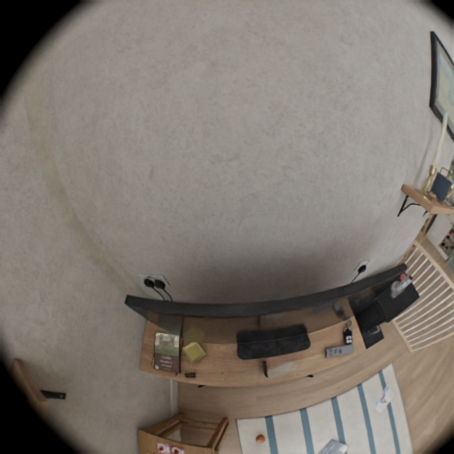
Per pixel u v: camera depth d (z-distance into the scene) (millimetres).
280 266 539
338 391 483
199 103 199
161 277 515
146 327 501
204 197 335
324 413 359
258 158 291
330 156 295
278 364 439
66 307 135
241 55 140
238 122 238
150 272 504
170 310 205
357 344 450
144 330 509
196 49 115
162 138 229
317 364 417
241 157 286
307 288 704
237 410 442
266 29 96
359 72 143
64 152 133
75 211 229
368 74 140
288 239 453
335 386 525
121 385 178
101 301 300
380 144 264
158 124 207
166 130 220
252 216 385
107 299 336
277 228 420
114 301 373
